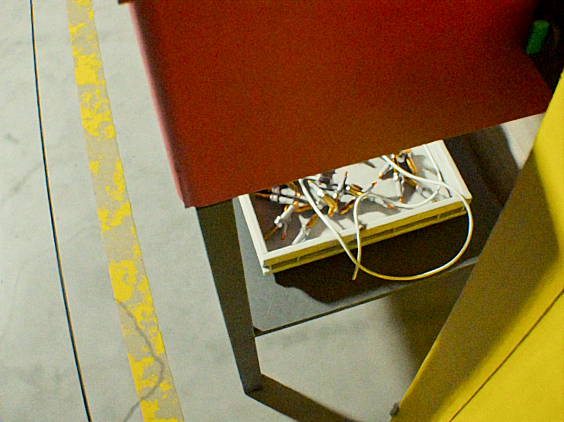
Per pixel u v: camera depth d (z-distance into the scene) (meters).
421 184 1.094
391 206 1.060
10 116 1.509
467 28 0.517
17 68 1.586
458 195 1.023
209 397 1.179
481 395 0.608
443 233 1.064
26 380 1.194
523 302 0.475
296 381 1.191
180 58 0.454
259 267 1.043
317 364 1.206
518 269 0.471
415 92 0.572
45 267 1.312
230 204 0.636
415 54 0.528
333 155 0.616
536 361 0.473
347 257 1.048
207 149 0.551
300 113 0.549
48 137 1.473
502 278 0.503
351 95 0.549
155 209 1.372
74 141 1.464
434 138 0.645
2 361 1.212
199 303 1.269
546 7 0.496
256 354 1.013
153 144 1.452
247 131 0.547
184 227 1.350
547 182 0.398
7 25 1.670
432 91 0.578
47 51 1.609
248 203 1.030
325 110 0.556
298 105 0.539
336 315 1.252
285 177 0.623
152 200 1.383
